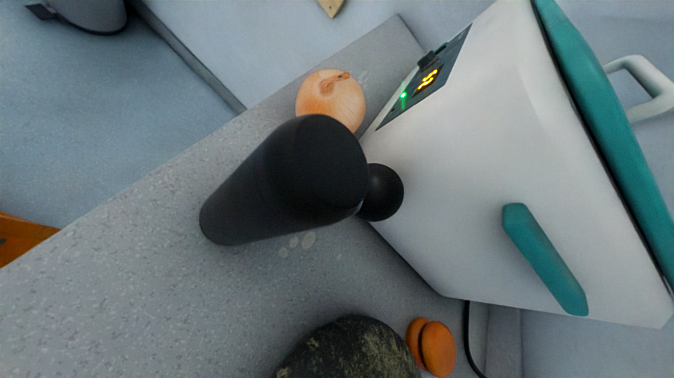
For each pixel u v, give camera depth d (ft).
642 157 0.366
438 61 0.939
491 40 0.594
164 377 0.444
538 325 1.107
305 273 0.677
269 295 0.600
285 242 0.668
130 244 0.471
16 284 0.375
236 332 0.534
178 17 2.970
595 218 0.418
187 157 0.580
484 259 0.652
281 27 2.317
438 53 1.113
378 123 0.894
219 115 3.593
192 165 0.582
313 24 2.129
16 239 1.679
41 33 2.628
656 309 0.495
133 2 3.163
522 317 1.174
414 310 0.899
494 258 0.628
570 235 0.465
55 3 2.572
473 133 0.449
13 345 0.358
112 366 0.410
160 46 3.367
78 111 2.622
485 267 0.675
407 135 0.586
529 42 0.453
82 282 0.418
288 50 2.464
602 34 1.313
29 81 2.458
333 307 0.698
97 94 2.769
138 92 3.030
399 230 0.771
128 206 0.486
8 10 2.522
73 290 0.409
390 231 0.805
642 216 0.418
